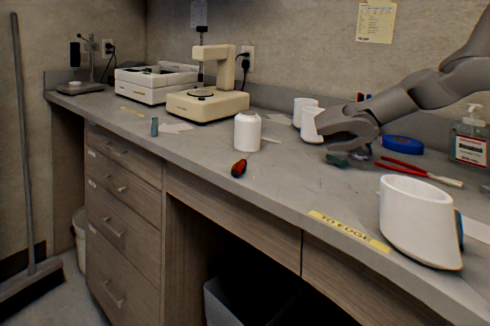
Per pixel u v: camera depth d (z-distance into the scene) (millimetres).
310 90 1285
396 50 1062
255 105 1456
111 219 1278
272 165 851
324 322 822
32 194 1706
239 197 791
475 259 581
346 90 1184
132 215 1161
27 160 1549
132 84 1479
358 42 1145
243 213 785
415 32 1024
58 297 1551
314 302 1335
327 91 1235
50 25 1686
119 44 1960
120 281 1250
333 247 628
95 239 1393
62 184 1786
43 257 1774
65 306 1508
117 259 1259
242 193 746
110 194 1273
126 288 1219
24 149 1541
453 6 967
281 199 687
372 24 1108
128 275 1204
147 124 1165
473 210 711
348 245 578
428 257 527
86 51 1827
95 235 1391
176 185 968
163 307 1050
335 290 634
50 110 1727
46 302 1531
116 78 1580
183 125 1157
